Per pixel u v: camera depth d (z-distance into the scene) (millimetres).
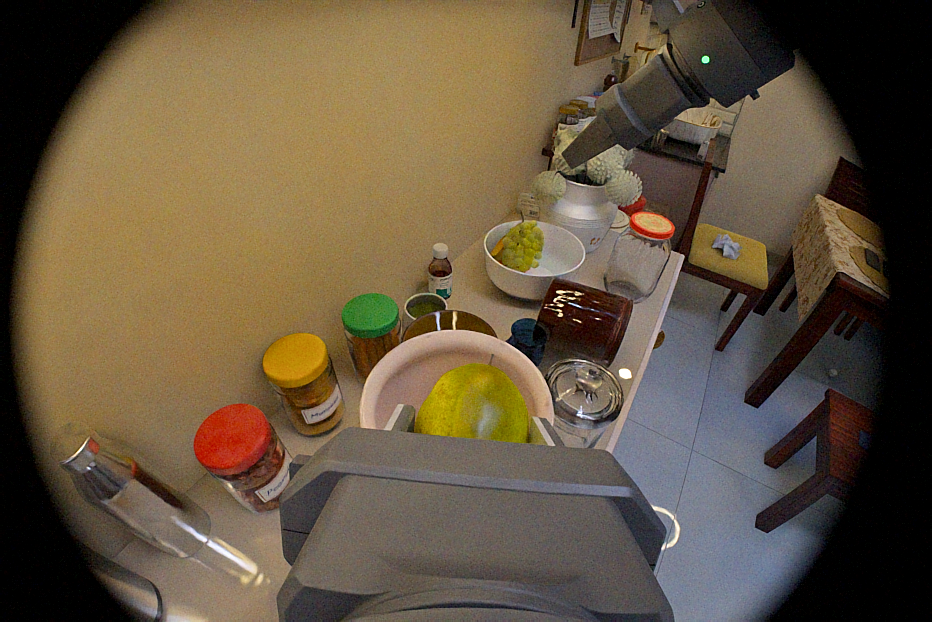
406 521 90
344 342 695
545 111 1026
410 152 632
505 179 989
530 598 63
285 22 366
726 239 1737
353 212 579
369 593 68
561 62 981
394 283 753
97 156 279
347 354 703
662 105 294
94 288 320
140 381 395
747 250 1717
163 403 431
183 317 414
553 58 931
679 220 2091
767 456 1436
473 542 85
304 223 510
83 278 308
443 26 563
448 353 473
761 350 1905
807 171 2056
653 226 714
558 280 668
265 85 382
